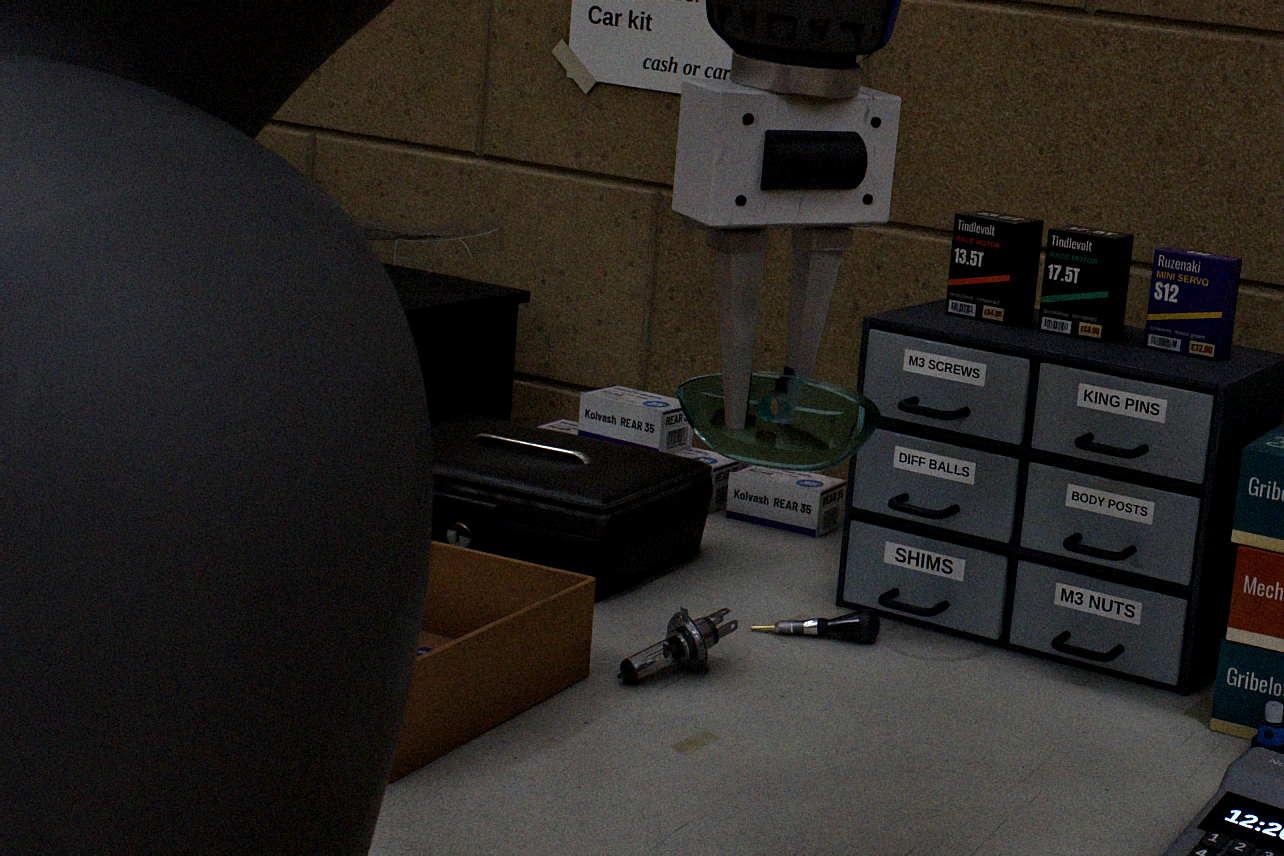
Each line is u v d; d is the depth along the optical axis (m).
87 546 0.348
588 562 1.329
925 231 1.709
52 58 0.435
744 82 0.938
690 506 1.442
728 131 0.919
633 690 1.185
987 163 1.676
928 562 1.358
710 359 1.798
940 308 1.437
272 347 0.380
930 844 1.018
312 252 0.405
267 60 0.487
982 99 1.671
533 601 1.203
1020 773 1.128
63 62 0.421
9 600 0.344
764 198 0.944
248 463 0.370
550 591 1.198
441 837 0.958
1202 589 1.288
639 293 1.818
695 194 0.933
